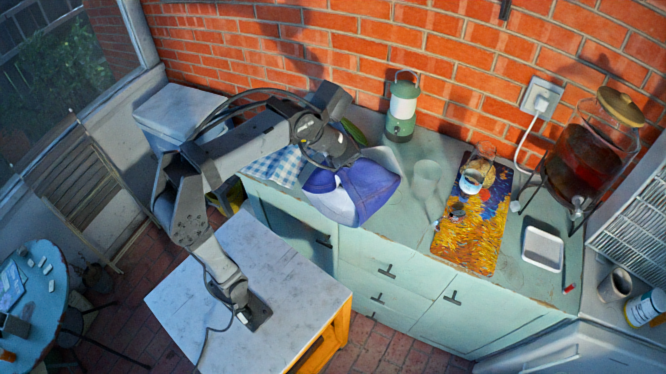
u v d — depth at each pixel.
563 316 0.635
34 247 0.911
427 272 0.815
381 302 1.057
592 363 0.635
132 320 1.423
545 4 0.547
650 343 0.522
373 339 1.387
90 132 1.288
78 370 1.195
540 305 0.636
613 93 0.481
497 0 0.611
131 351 1.310
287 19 0.974
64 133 1.172
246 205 1.486
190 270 0.788
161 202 0.423
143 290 1.541
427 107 0.970
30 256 0.884
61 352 1.243
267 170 0.922
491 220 0.785
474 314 0.879
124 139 1.517
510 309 0.754
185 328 0.685
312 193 0.827
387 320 1.293
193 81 1.524
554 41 0.597
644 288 0.614
